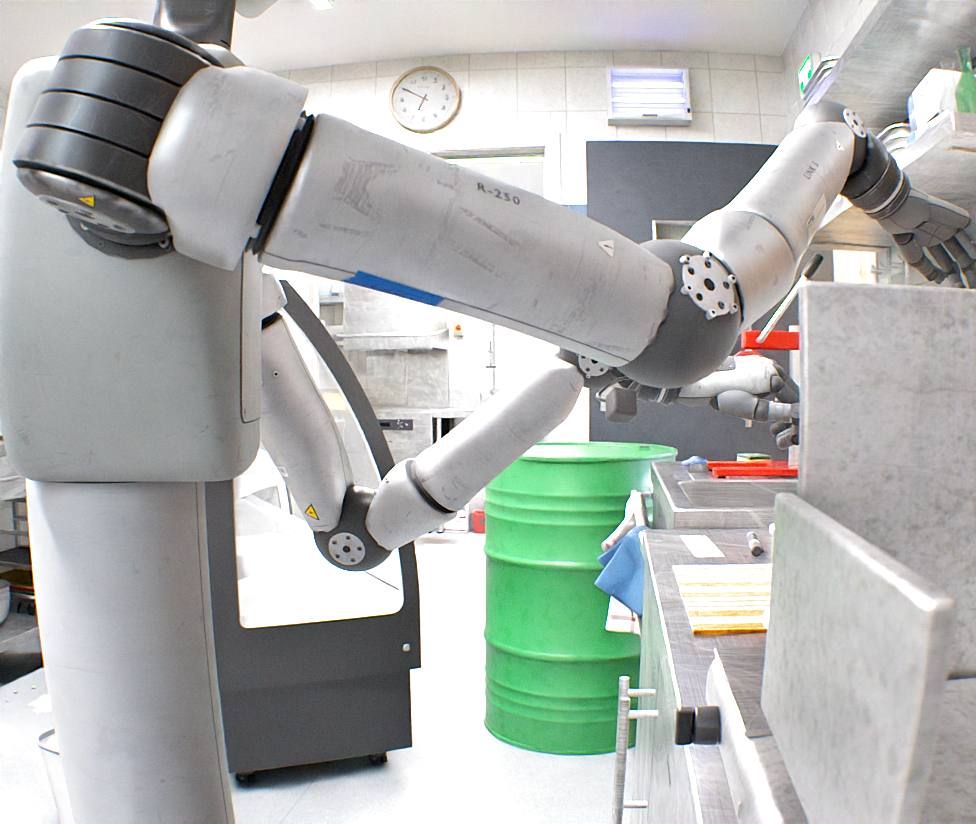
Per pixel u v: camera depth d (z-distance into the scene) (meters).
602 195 3.367
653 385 0.552
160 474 0.569
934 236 0.788
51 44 2.940
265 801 2.110
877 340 0.395
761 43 3.229
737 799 0.409
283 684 2.163
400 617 2.315
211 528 2.066
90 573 0.578
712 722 0.501
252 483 2.148
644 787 1.111
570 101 3.488
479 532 6.355
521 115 3.518
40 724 2.436
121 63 0.377
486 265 0.471
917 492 0.395
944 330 0.389
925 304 0.390
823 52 2.641
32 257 0.499
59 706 0.595
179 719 0.611
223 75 0.405
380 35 3.285
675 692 0.686
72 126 0.374
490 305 0.490
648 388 0.847
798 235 0.603
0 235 0.496
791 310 3.288
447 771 2.365
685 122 3.370
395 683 2.335
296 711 2.201
